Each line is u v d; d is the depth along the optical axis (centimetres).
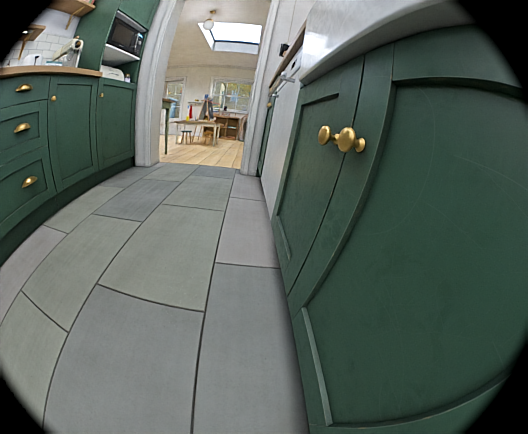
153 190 102.0
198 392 22.4
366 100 14.6
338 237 20.9
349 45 12.3
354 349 13.6
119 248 52.9
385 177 14.0
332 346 17.6
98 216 65.7
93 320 26.9
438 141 7.1
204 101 313.8
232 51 287.1
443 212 7.3
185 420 15.5
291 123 51.0
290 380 27.7
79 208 66.7
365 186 16.4
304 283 29.1
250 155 153.7
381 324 11.4
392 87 10.2
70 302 26.7
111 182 104.5
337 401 11.5
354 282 17.2
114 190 93.5
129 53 69.5
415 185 10.1
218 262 59.6
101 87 62.1
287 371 29.8
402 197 11.7
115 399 13.0
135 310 35.4
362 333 13.4
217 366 29.1
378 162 14.8
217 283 51.3
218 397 22.3
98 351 20.8
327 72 24.2
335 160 23.0
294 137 44.9
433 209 8.3
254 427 16.8
